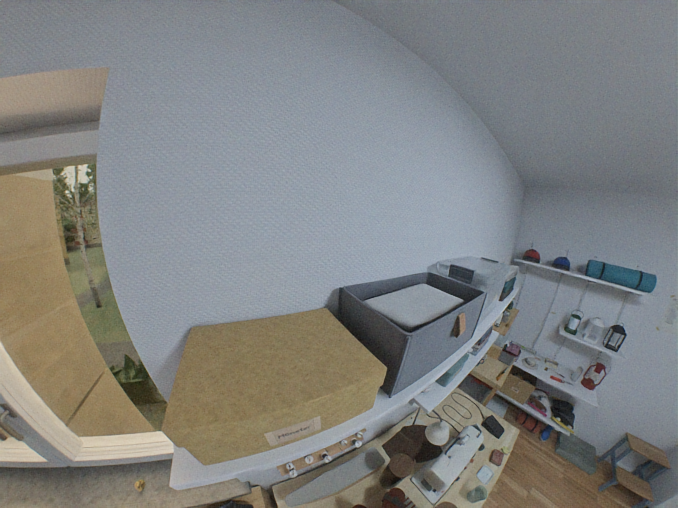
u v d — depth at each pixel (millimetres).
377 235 410
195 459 110
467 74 358
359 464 557
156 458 315
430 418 862
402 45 307
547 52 165
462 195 578
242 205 259
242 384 159
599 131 281
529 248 1330
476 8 148
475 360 671
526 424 967
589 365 732
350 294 338
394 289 450
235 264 274
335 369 203
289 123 257
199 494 283
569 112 298
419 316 315
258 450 140
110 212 146
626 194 504
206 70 160
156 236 196
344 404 189
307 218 321
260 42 179
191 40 126
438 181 485
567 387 726
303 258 335
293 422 150
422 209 471
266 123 239
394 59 311
